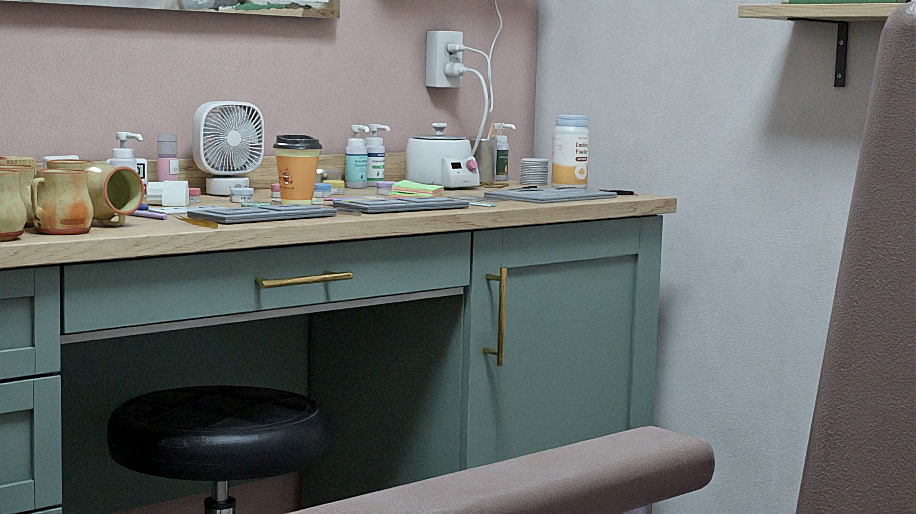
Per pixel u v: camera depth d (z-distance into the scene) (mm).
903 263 1165
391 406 2602
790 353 2757
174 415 2243
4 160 2135
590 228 2628
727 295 2852
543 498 1034
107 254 1914
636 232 2722
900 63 1191
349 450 2699
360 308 2645
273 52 2679
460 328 2456
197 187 2579
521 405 2566
